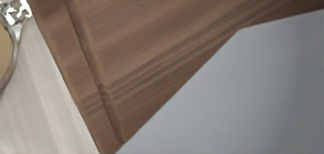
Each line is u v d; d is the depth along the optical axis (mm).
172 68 369
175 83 388
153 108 401
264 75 52
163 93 391
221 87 54
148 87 374
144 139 51
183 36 345
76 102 347
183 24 335
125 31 312
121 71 342
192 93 56
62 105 459
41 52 476
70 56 305
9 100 466
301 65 51
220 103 51
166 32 333
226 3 340
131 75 351
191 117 51
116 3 289
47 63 472
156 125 53
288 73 51
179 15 325
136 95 374
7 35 470
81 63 315
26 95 466
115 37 312
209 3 331
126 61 336
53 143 450
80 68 319
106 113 374
